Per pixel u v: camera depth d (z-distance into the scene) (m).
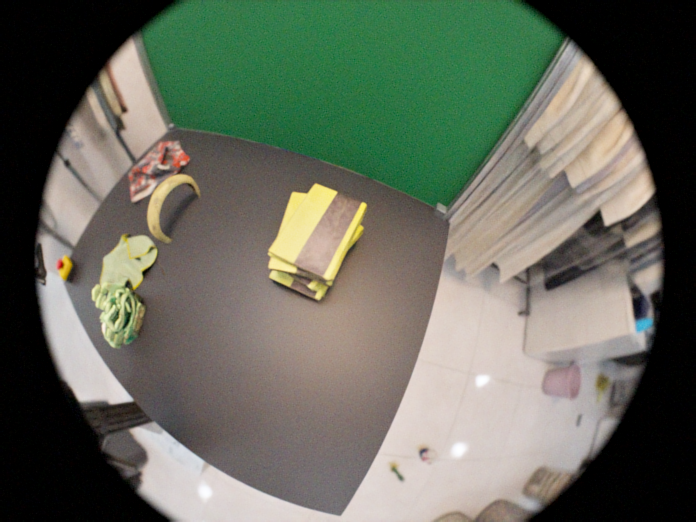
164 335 0.333
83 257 0.330
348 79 0.336
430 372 1.079
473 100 0.275
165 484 0.459
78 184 0.447
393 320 0.427
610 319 0.518
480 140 0.340
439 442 0.896
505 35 0.135
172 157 0.496
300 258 0.325
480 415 0.978
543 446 0.829
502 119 0.275
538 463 0.753
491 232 0.853
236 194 0.498
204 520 0.397
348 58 0.291
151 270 0.381
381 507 0.673
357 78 0.328
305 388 0.350
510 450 0.848
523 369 1.129
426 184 0.513
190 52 0.285
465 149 0.376
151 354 0.307
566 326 0.855
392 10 0.176
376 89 0.339
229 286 0.405
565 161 0.372
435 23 0.174
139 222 0.421
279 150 0.582
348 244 0.385
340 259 0.371
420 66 0.262
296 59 0.313
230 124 0.543
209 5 0.157
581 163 0.329
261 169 0.542
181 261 0.405
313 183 0.541
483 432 0.925
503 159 0.323
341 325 0.409
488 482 0.734
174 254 0.408
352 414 0.340
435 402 1.005
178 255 0.409
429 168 0.466
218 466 0.240
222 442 0.270
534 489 0.540
